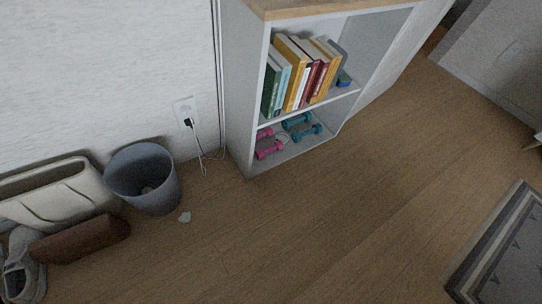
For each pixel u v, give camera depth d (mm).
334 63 729
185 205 960
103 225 721
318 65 725
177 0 544
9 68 466
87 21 480
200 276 817
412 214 1120
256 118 681
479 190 1288
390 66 1257
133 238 852
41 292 702
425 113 1642
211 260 854
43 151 647
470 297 925
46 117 582
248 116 705
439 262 997
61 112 593
